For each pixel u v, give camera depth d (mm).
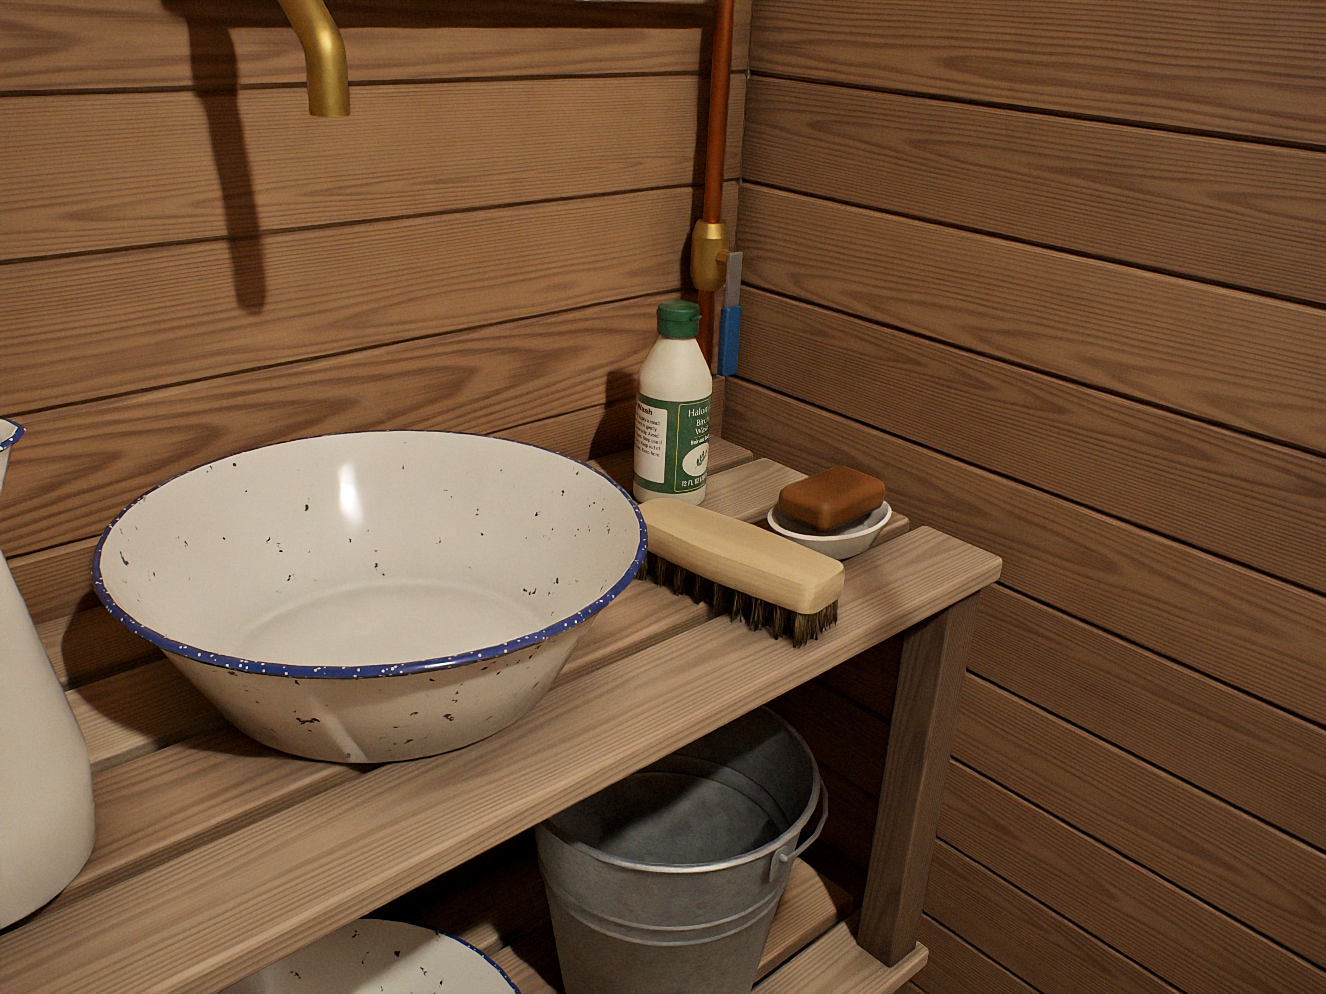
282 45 767
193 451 821
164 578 722
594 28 928
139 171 733
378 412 914
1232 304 796
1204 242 800
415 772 657
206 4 726
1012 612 996
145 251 755
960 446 991
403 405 927
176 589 730
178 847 604
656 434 955
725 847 1108
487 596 837
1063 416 913
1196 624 876
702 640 799
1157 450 863
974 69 892
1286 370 782
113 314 752
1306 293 761
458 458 853
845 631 819
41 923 544
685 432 953
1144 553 892
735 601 816
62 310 730
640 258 1046
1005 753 1040
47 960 525
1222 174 780
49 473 759
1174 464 856
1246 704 863
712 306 1074
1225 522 840
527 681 657
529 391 1011
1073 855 1014
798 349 1098
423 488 853
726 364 1071
